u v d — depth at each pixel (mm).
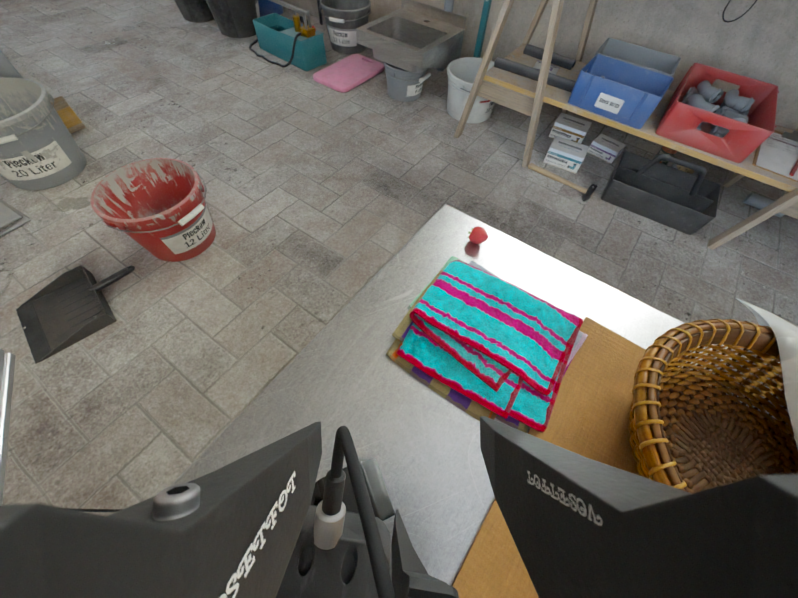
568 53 1724
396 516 253
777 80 1378
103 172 1416
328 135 1643
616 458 316
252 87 1858
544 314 368
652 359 286
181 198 1233
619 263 1278
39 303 1059
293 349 1021
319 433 99
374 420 330
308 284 1155
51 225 1243
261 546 64
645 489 54
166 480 818
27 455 832
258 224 1297
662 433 251
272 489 69
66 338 1000
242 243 1240
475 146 1654
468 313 369
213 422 896
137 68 1911
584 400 345
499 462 85
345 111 1770
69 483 805
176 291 1113
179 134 1588
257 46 2139
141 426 882
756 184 1596
